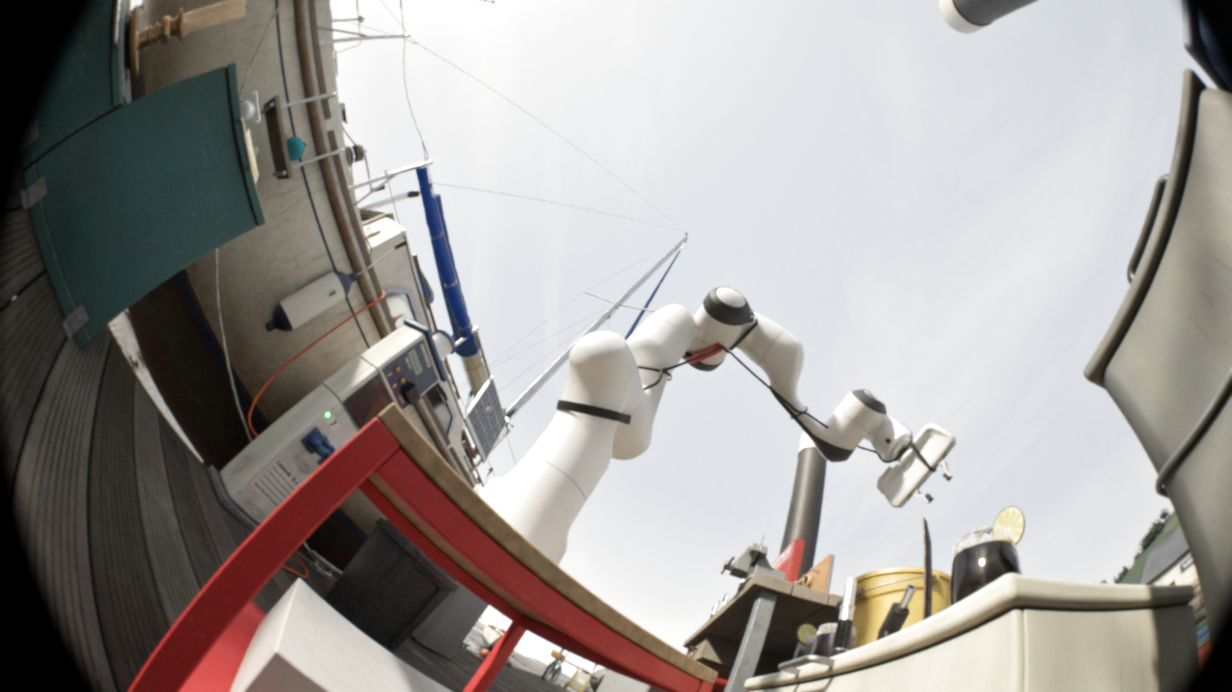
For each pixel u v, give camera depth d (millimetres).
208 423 1133
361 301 1581
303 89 980
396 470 195
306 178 1156
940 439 600
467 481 2704
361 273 1532
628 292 8603
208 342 997
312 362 1414
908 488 622
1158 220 97
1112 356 171
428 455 213
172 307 837
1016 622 128
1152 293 116
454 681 1209
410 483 199
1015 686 90
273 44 757
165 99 225
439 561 485
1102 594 101
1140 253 140
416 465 211
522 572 226
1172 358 88
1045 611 123
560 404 545
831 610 820
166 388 968
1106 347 175
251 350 1156
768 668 1185
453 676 1292
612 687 1627
